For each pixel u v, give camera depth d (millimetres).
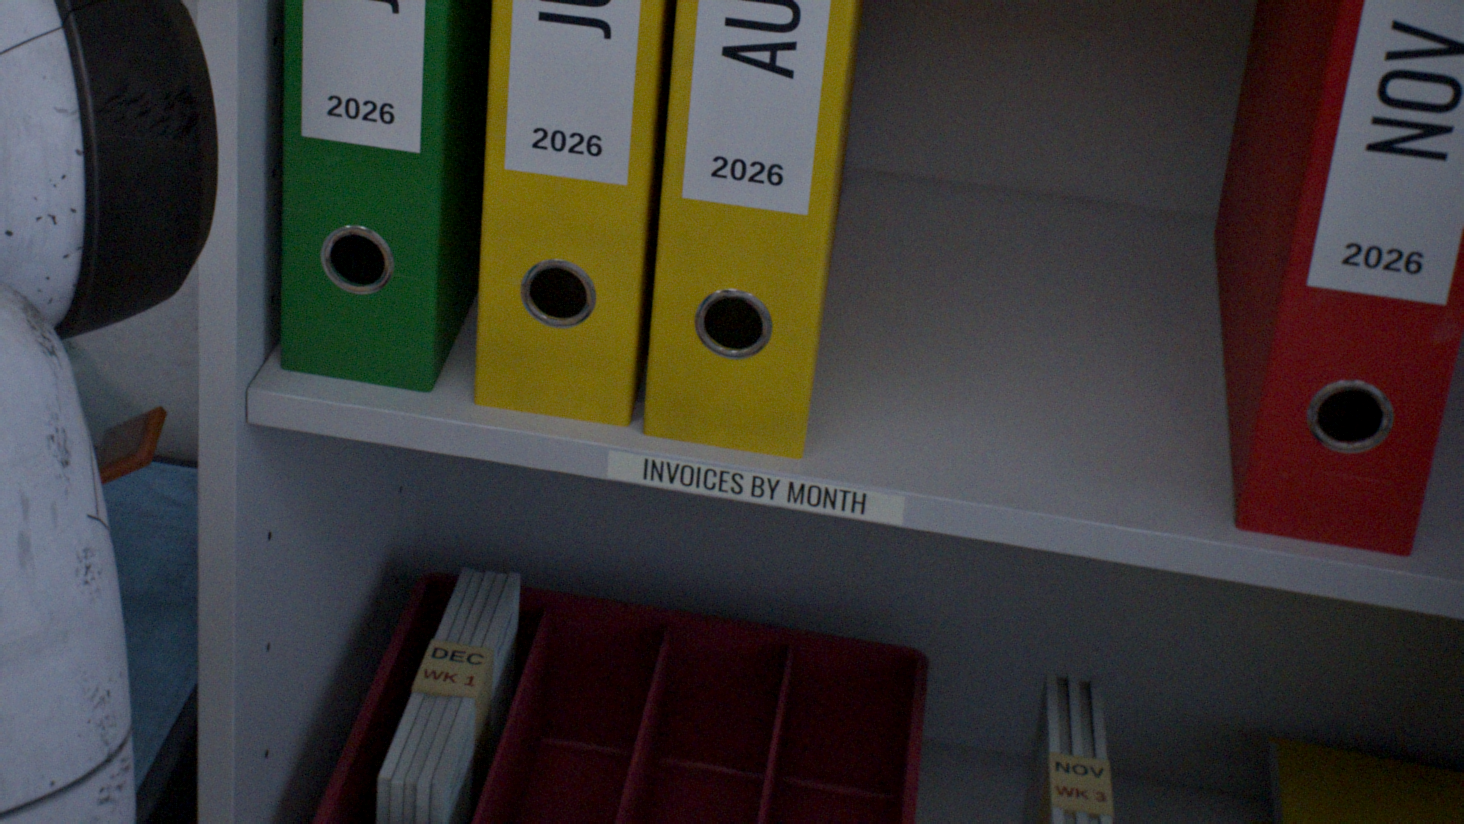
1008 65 1332
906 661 1414
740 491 1084
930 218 1318
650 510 1488
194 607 1418
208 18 1032
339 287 1109
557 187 1062
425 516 1522
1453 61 960
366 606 1424
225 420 1109
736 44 1016
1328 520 1048
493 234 1077
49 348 542
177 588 1434
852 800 1448
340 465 1315
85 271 608
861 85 1354
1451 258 991
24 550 520
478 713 1325
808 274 1051
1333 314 1011
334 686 1372
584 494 1493
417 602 1428
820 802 1445
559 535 1508
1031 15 1319
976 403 1142
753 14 1009
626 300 1078
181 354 1542
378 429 1110
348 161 1082
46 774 525
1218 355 1198
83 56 598
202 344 1096
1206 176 1335
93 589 540
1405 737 1446
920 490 1071
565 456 1096
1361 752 1456
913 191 1348
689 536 1490
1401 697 1437
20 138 589
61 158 595
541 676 1442
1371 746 1453
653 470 1089
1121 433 1125
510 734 1345
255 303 1113
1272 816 1467
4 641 516
